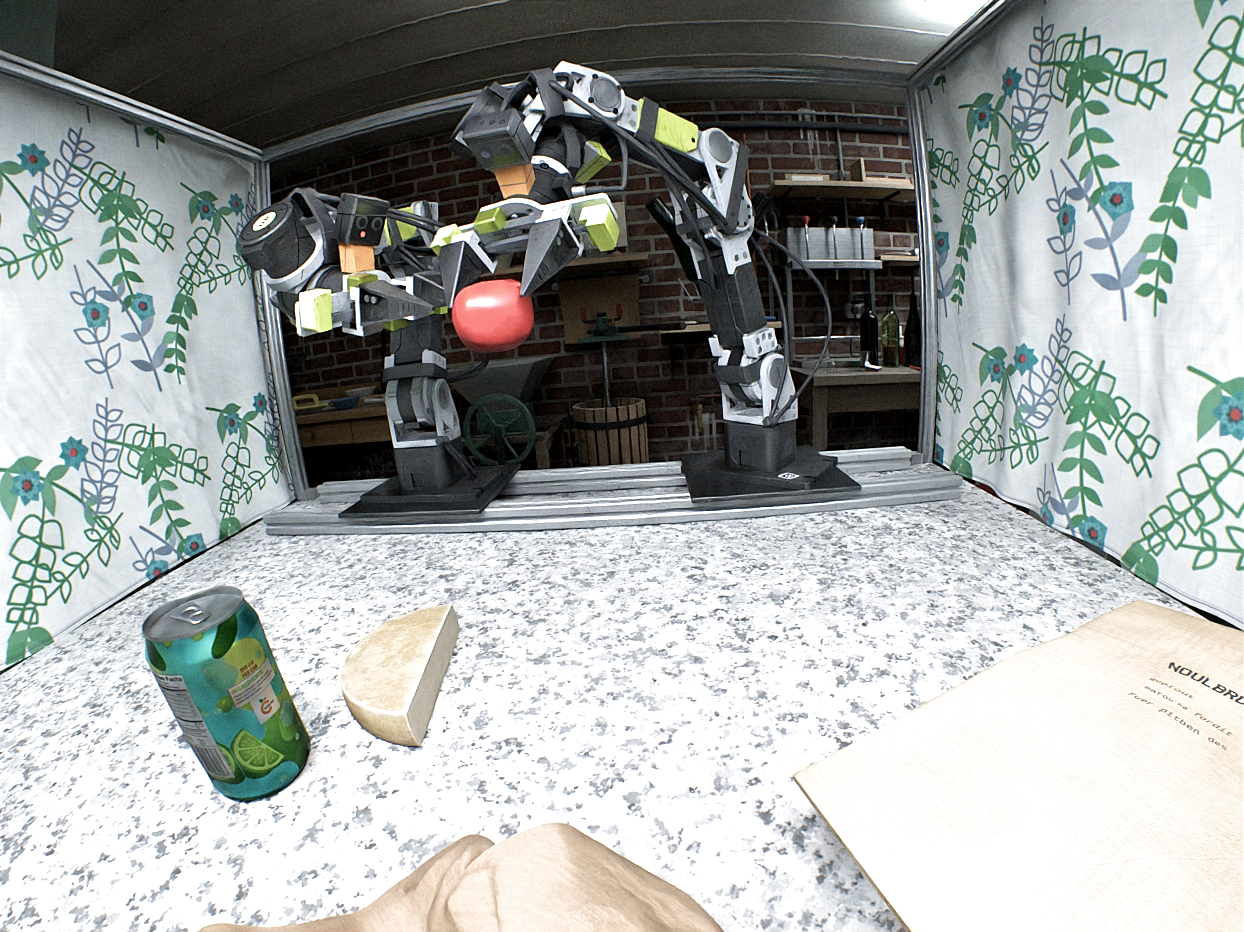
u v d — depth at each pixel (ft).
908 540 1.576
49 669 0.944
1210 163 0.725
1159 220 0.926
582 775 0.796
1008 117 1.414
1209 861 0.246
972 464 2.075
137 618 1.276
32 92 0.926
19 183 0.962
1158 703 0.440
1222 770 0.317
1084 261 1.219
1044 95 1.225
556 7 4.074
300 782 0.741
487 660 1.153
